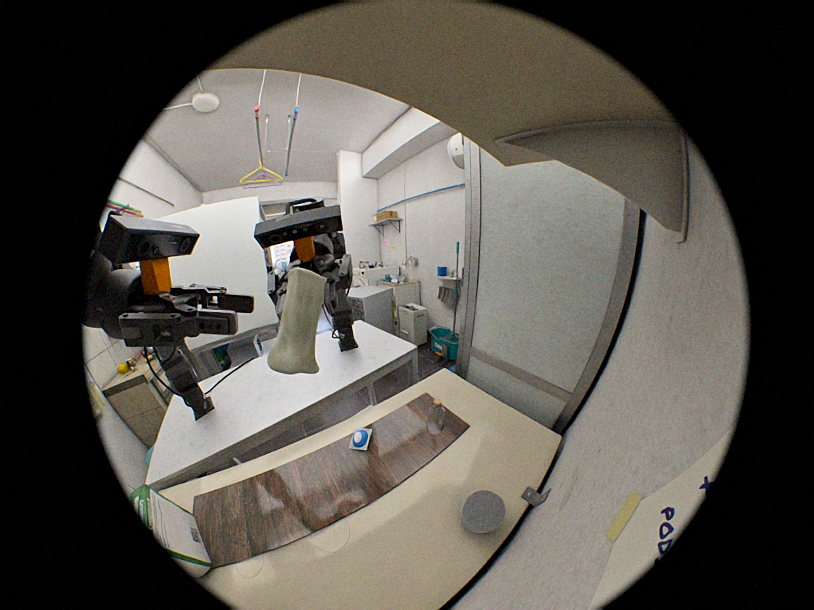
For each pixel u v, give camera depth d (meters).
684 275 0.059
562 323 0.343
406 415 0.441
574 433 0.286
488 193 0.382
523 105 0.090
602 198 0.196
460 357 0.640
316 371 0.185
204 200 1.677
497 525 0.171
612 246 0.215
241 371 0.534
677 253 0.068
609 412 0.162
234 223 0.866
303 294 0.167
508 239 0.390
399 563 0.148
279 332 0.163
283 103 0.783
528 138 0.139
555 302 0.346
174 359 0.248
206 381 0.446
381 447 0.354
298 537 0.158
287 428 0.390
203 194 1.614
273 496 0.212
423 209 2.066
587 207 0.227
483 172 0.366
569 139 0.105
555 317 0.354
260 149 0.788
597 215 0.218
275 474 0.255
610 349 0.284
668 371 0.067
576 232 0.263
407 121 1.362
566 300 0.324
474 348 0.577
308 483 0.256
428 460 0.325
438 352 2.030
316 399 0.454
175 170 0.727
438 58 0.054
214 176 1.387
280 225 0.178
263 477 0.240
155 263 0.065
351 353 0.684
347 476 0.284
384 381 1.801
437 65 0.061
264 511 0.179
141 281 0.057
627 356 0.172
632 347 0.162
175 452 0.180
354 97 0.983
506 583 0.076
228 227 0.845
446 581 0.120
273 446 1.002
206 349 0.962
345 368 0.594
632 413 0.102
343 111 1.168
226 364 1.891
